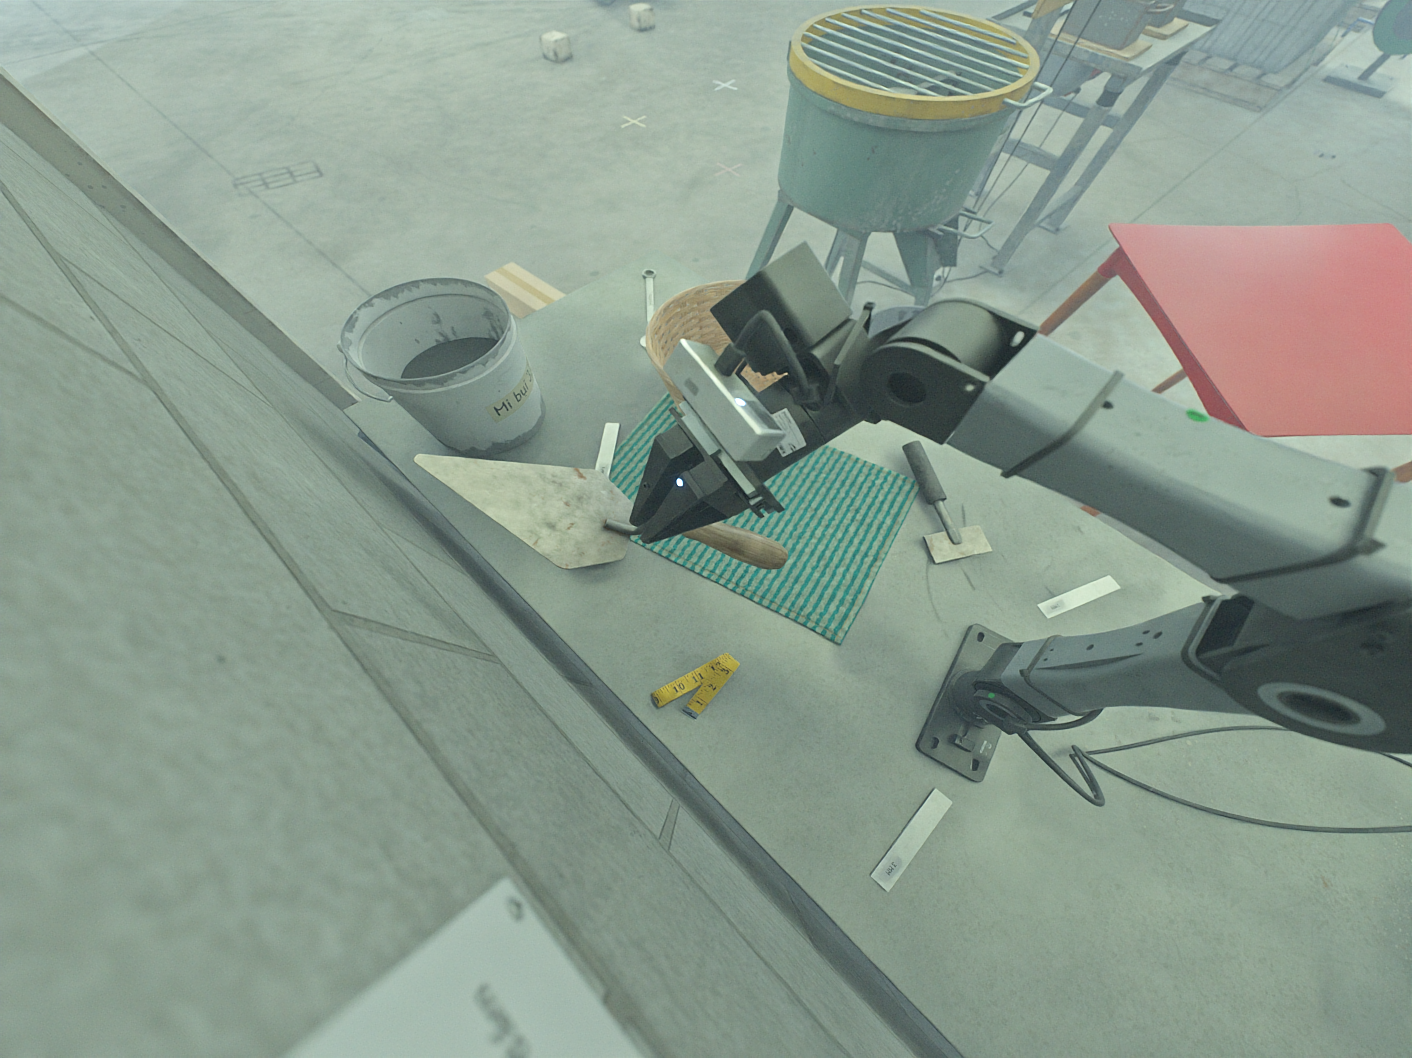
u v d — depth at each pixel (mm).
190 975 76
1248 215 2397
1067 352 236
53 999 63
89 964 68
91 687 101
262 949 87
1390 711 202
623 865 254
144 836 86
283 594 199
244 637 155
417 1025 93
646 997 171
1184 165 2603
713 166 2525
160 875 83
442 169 2471
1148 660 300
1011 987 457
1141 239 1136
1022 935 475
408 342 673
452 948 114
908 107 1002
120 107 2706
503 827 188
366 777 147
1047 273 2165
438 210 2310
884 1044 387
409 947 111
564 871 198
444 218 2281
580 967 155
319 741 143
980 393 244
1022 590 641
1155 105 2911
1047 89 1037
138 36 3123
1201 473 204
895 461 734
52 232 373
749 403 271
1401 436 1767
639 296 896
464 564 706
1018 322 243
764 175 2493
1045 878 497
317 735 145
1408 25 2732
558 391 787
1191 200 2450
